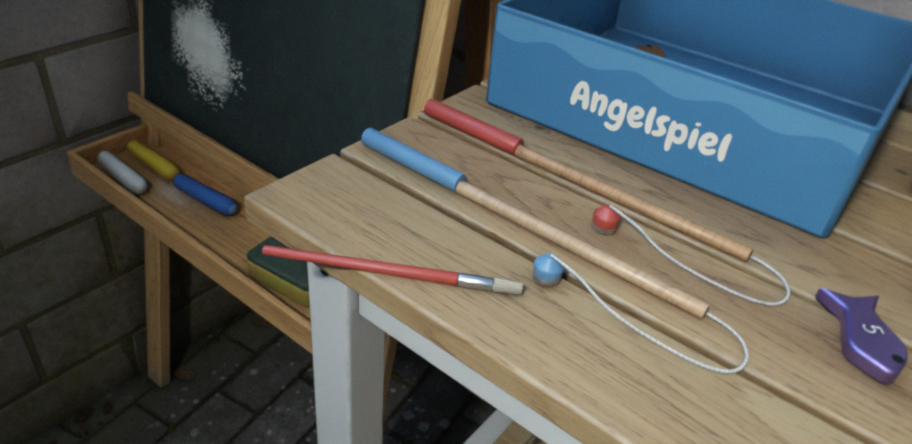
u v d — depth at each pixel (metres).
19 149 0.901
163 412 1.174
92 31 0.911
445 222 0.483
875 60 0.658
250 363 1.273
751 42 0.718
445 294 0.424
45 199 0.958
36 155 0.925
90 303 1.090
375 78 0.692
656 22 0.769
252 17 0.778
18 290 0.984
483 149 0.577
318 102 0.752
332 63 0.723
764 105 0.484
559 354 0.392
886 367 0.388
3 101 0.861
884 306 0.448
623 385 0.377
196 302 1.269
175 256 1.188
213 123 0.879
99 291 1.094
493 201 0.492
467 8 0.760
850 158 0.465
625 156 0.568
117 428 1.142
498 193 0.517
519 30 0.576
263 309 0.747
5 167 0.898
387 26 0.664
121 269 1.108
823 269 0.474
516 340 0.398
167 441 1.130
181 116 0.918
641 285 0.439
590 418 0.359
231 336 1.321
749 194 0.519
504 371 0.386
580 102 0.571
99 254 1.064
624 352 0.397
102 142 0.949
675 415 0.364
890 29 0.639
